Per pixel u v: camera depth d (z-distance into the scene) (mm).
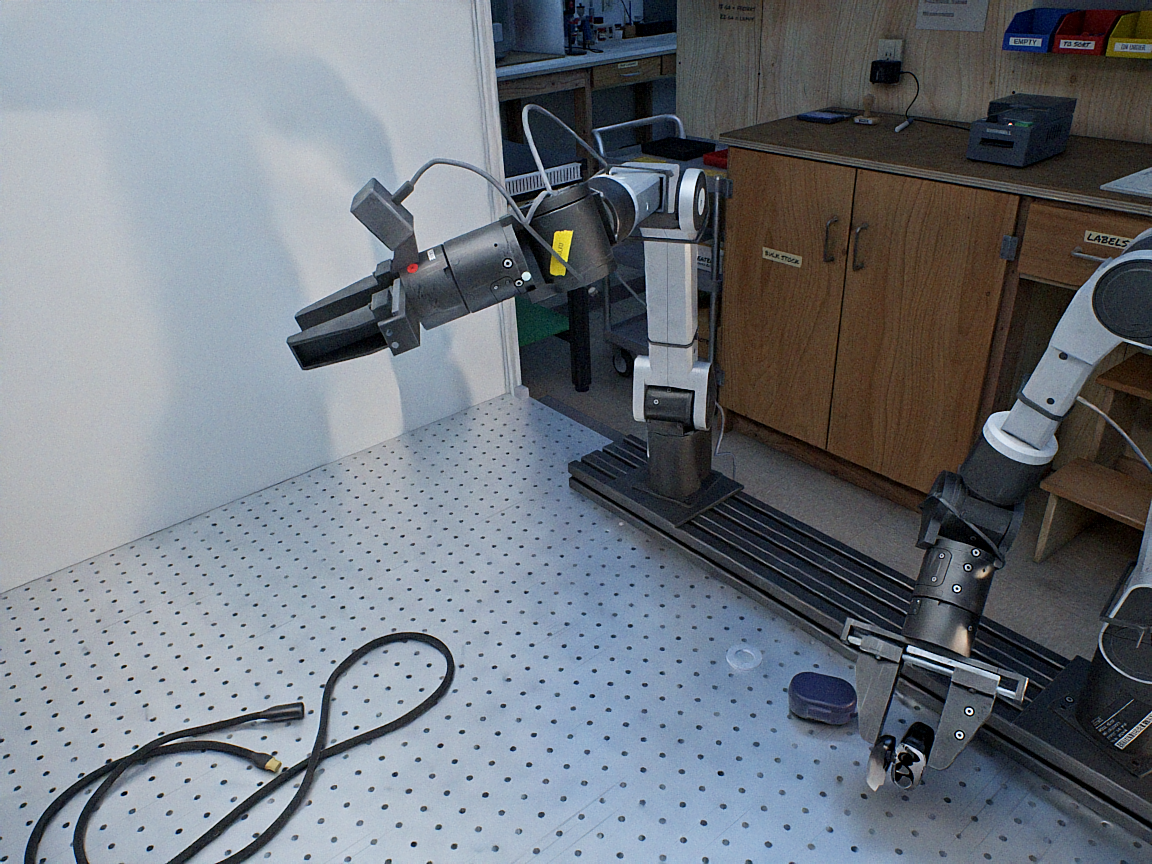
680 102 3089
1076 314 652
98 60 970
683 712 887
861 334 2257
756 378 2589
